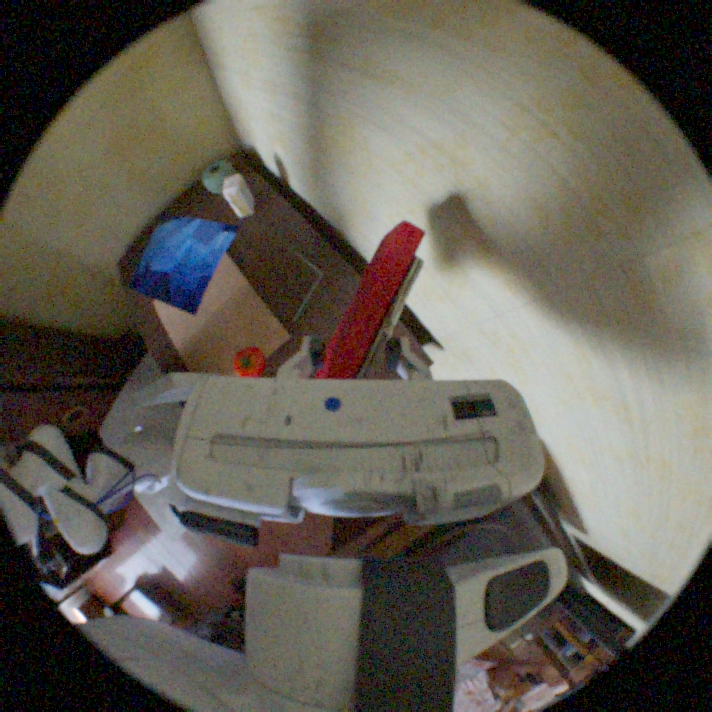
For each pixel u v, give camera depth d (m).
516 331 0.252
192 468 0.094
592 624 0.141
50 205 0.140
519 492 0.084
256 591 0.053
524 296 0.205
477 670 1.045
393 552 0.370
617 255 0.092
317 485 0.086
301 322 0.455
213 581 1.033
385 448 0.112
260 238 0.460
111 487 0.273
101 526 0.196
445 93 0.099
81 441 0.546
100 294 0.472
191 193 0.456
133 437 0.428
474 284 0.263
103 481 0.256
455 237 0.231
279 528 1.103
